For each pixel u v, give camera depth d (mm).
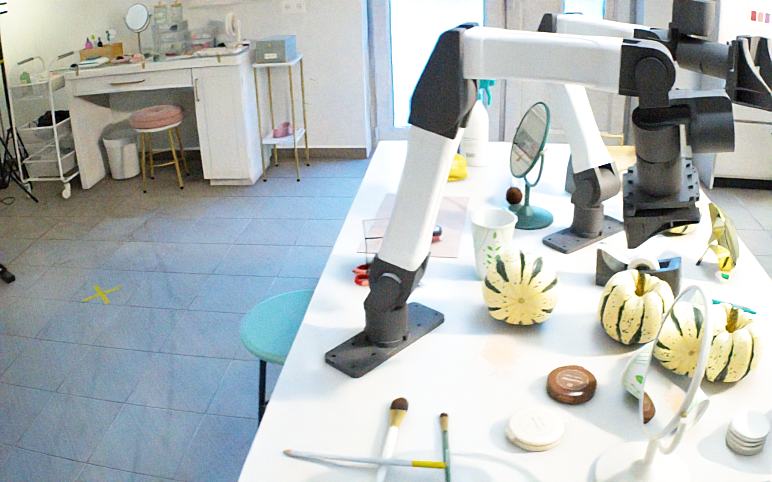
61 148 4037
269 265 2843
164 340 2311
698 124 665
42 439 1776
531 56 706
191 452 1779
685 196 736
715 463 699
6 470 1630
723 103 652
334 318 1034
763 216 3220
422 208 836
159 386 2060
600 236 1258
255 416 1937
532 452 749
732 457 704
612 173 1208
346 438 782
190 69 3422
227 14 3800
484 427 795
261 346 1485
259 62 3512
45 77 3578
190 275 2769
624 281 934
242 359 2211
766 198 3455
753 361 797
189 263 2872
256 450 760
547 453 745
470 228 1328
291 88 3543
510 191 1415
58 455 1719
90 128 3781
